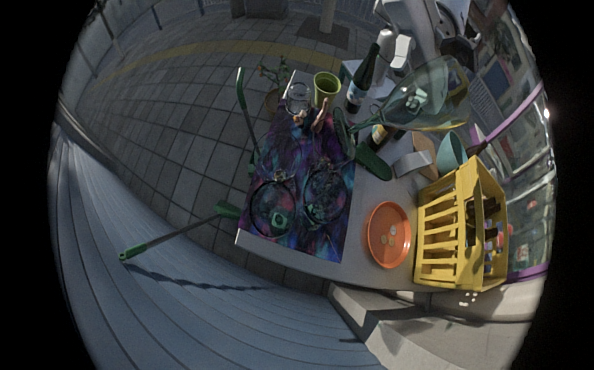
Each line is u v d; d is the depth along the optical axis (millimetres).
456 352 115
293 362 270
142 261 305
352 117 517
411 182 470
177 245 697
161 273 339
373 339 372
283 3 1784
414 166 421
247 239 382
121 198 589
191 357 152
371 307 534
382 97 749
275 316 493
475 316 199
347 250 395
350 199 433
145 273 269
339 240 400
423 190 429
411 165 421
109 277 122
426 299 480
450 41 95
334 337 445
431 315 398
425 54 122
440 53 117
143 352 78
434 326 286
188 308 290
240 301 500
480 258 157
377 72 706
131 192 962
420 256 375
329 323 554
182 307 275
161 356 104
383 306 563
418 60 143
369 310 489
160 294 248
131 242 328
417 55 137
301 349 332
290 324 469
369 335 402
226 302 449
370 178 458
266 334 366
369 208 431
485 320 159
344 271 379
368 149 470
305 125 487
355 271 381
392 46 546
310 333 446
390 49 564
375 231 410
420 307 540
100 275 92
